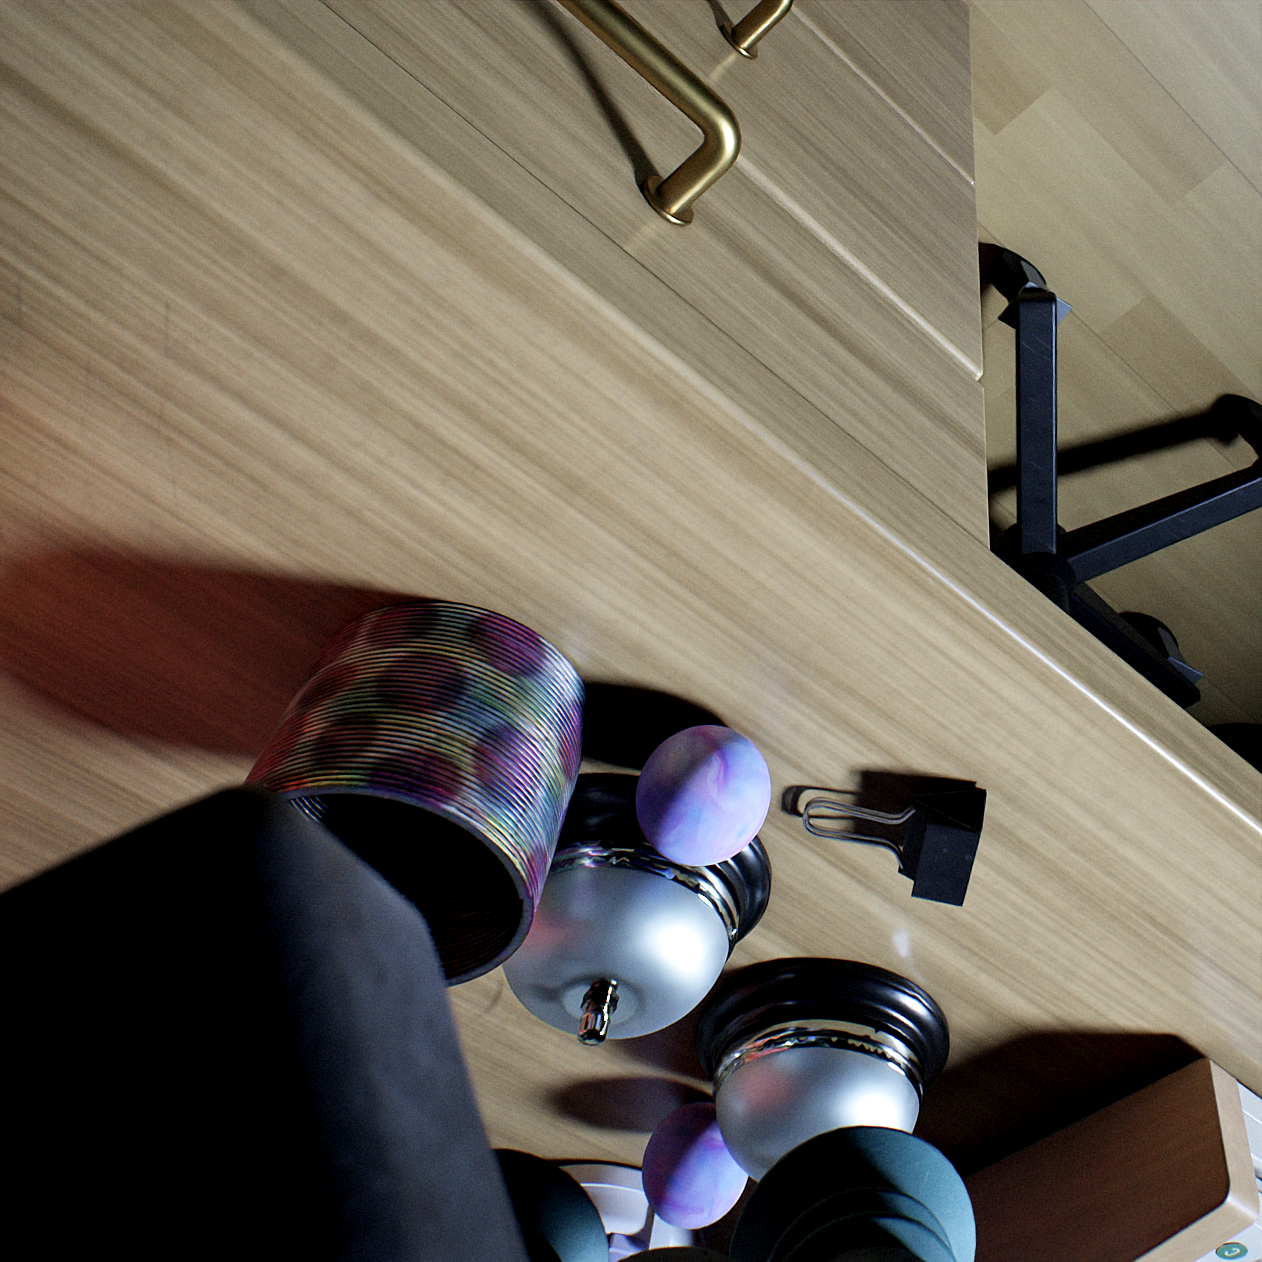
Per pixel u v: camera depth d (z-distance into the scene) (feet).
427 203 0.951
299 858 0.178
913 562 1.126
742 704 1.202
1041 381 3.541
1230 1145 1.377
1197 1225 1.334
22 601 1.119
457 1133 0.193
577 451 1.060
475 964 1.073
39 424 1.033
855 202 1.701
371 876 0.209
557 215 1.023
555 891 1.182
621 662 1.172
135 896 0.168
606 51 1.448
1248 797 1.325
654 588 1.132
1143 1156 1.418
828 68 1.964
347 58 0.942
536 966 1.174
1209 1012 1.449
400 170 0.938
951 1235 0.573
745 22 1.716
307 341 1.003
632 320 1.012
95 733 1.196
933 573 1.134
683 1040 1.446
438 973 0.224
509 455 1.060
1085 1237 1.399
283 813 0.182
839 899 1.338
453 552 1.107
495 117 1.160
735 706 1.203
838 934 1.365
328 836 0.195
